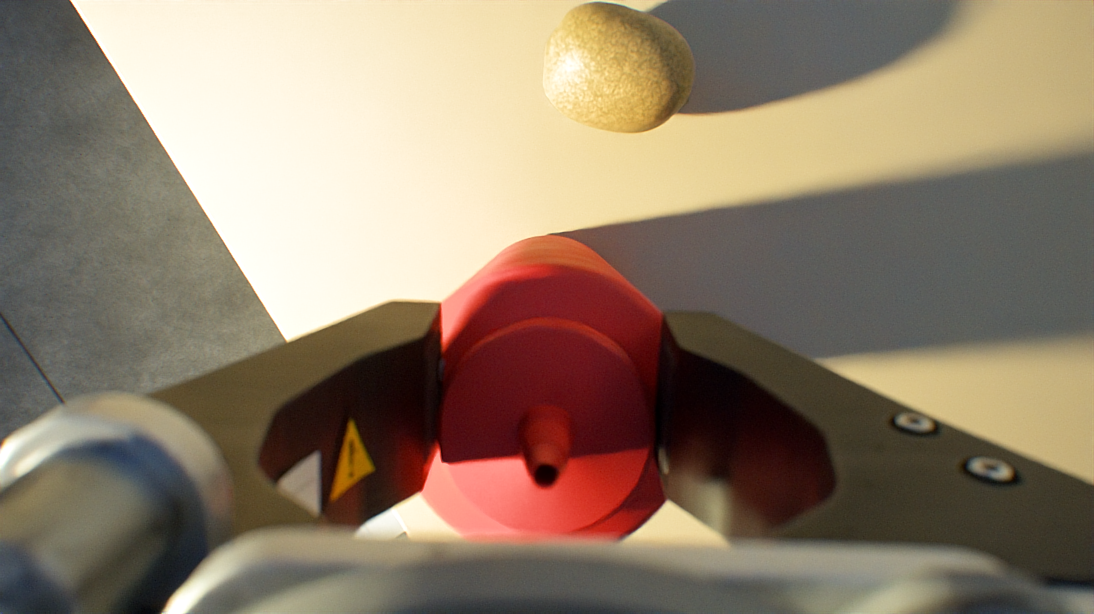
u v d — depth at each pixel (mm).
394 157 296
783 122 295
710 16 291
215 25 291
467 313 144
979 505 76
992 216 300
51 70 983
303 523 68
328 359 108
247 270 301
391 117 295
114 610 51
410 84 293
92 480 54
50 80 985
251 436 84
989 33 292
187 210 1003
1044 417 308
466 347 144
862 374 306
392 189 297
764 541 106
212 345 1022
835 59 293
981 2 291
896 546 68
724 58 293
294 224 299
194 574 61
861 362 306
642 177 297
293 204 298
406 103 294
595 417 135
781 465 101
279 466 93
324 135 295
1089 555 68
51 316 1017
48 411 1031
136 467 57
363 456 113
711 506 118
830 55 293
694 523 313
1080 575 65
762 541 106
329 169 297
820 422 94
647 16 255
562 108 265
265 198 298
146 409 60
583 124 295
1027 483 81
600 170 297
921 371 306
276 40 291
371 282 301
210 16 290
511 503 137
